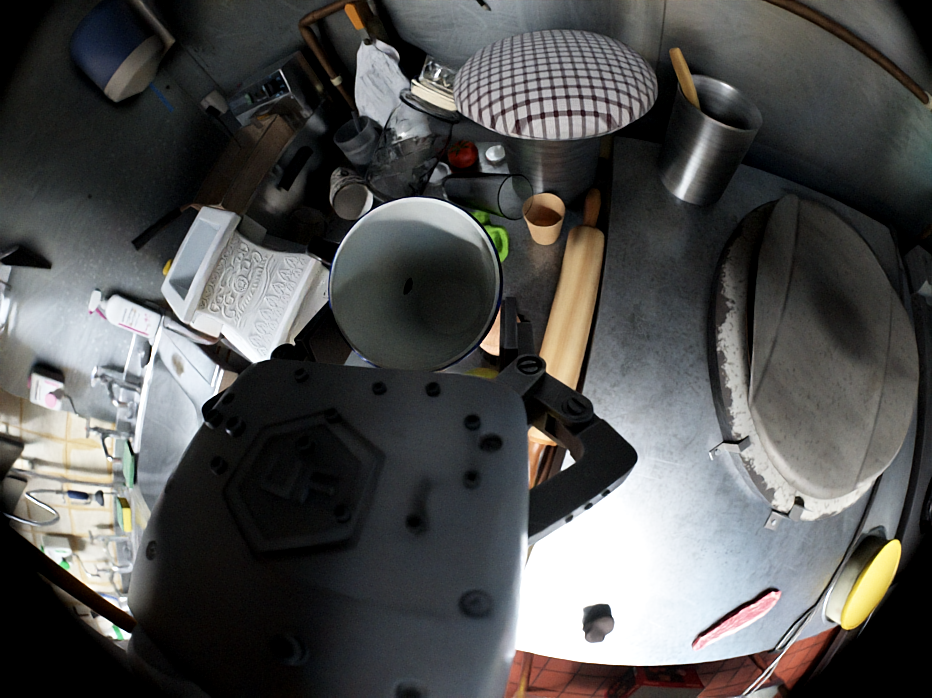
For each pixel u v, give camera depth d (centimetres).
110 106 36.1
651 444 28.0
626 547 23.8
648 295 34.5
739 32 21.9
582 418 8.5
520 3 33.1
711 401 27.5
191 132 69.2
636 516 25.1
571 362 33.6
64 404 31.6
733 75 28.7
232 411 6.8
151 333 63.8
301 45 46.4
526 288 43.9
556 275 43.5
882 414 12.7
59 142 22.9
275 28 41.4
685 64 24.0
